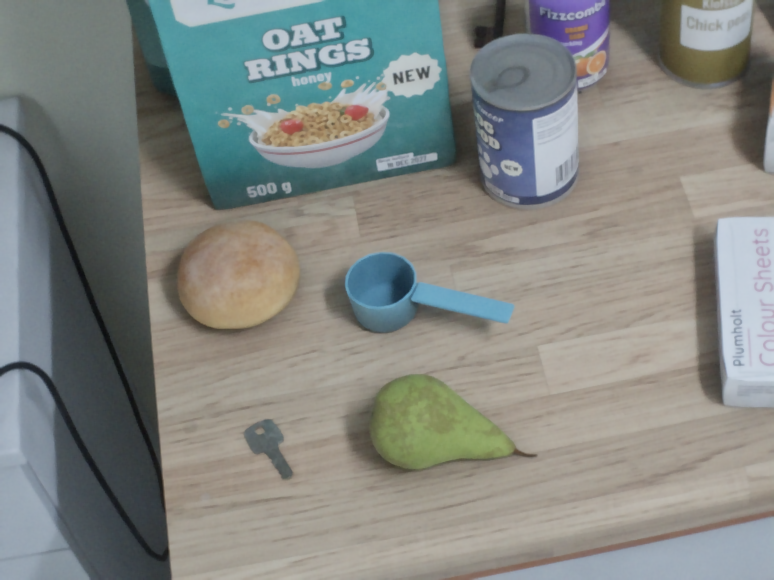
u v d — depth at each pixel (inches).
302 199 44.71
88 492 55.36
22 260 50.03
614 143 44.66
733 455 37.95
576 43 43.90
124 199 59.67
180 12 38.31
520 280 42.02
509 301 41.64
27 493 47.67
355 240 43.55
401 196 44.34
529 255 42.51
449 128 43.47
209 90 40.72
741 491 37.50
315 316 42.09
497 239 42.98
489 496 38.09
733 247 40.19
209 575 37.63
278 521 38.34
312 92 41.38
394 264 41.64
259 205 44.77
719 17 43.13
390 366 40.80
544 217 43.27
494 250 42.76
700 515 37.95
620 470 38.09
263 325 42.11
